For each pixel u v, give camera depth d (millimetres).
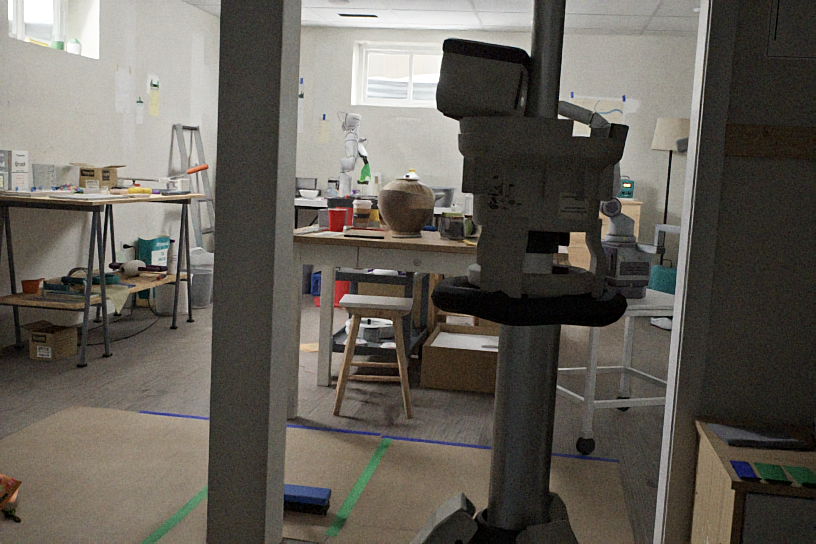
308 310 6218
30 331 4382
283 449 2405
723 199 2021
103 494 2715
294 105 2284
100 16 5341
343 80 7393
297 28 2263
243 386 2258
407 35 7267
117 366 4329
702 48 2021
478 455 3267
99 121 5415
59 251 5073
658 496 2216
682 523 2101
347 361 3696
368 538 2496
